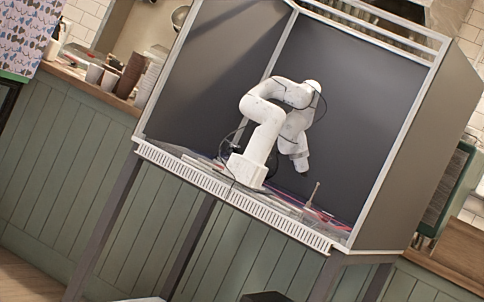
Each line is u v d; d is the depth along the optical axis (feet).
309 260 12.774
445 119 10.483
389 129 12.160
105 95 14.133
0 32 12.711
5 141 14.838
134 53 14.300
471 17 19.832
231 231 13.245
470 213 19.423
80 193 14.230
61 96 14.535
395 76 12.206
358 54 12.431
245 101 10.083
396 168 9.445
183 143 11.616
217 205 13.366
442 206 12.257
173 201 13.635
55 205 14.373
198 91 11.346
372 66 12.339
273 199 10.186
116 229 13.935
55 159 14.466
